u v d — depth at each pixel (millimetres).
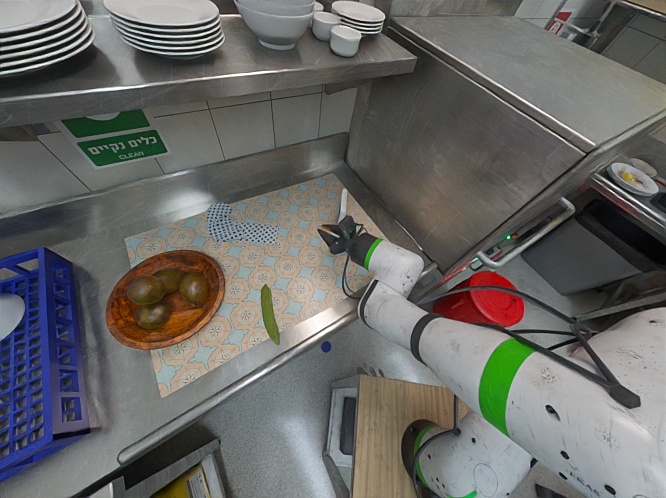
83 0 442
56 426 476
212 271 742
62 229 732
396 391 744
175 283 683
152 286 587
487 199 659
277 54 494
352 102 985
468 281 1424
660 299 1435
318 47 545
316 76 504
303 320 745
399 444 673
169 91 391
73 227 745
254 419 1274
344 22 593
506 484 468
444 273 912
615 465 199
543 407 248
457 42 656
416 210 907
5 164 575
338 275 847
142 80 374
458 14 822
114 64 386
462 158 674
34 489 486
